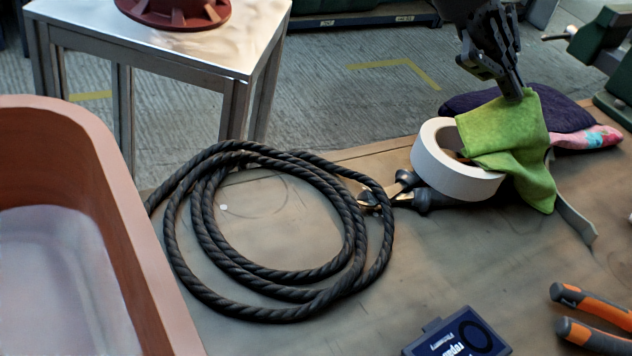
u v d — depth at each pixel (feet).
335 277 1.681
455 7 1.872
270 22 3.332
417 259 1.817
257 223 1.774
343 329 1.547
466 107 2.491
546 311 1.774
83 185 1.294
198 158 1.870
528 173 2.018
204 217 1.704
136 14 2.970
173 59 2.864
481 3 1.844
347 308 1.604
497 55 1.973
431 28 10.532
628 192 2.414
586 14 13.315
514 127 2.065
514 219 2.091
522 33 11.433
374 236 1.851
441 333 1.508
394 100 8.231
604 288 1.917
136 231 1.037
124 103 4.289
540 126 2.089
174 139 6.431
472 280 1.802
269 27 3.281
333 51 8.950
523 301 1.784
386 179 2.096
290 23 8.722
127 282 1.070
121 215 1.060
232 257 1.610
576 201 2.273
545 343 1.674
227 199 1.824
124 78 4.133
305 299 1.565
